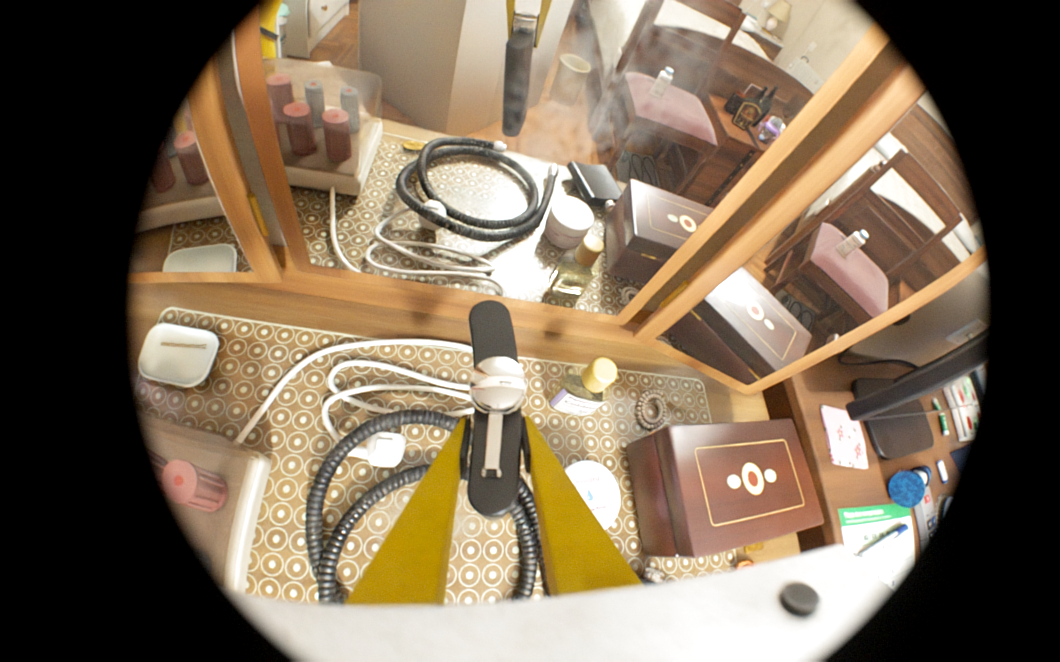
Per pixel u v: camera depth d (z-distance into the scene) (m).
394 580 0.078
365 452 0.349
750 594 0.051
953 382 0.383
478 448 0.146
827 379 0.611
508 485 0.141
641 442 0.438
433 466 0.126
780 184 0.344
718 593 0.052
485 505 0.137
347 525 0.315
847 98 0.265
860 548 0.461
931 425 0.669
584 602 0.051
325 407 0.369
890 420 0.603
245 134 0.279
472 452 0.146
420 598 0.074
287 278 0.404
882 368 0.693
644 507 0.419
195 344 0.355
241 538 0.269
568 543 0.094
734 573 0.056
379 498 0.343
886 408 0.451
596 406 0.433
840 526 0.470
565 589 0.079
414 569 0.082
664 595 0.052
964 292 0.507
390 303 0.454
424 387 0.419
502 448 0.148
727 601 0.050
